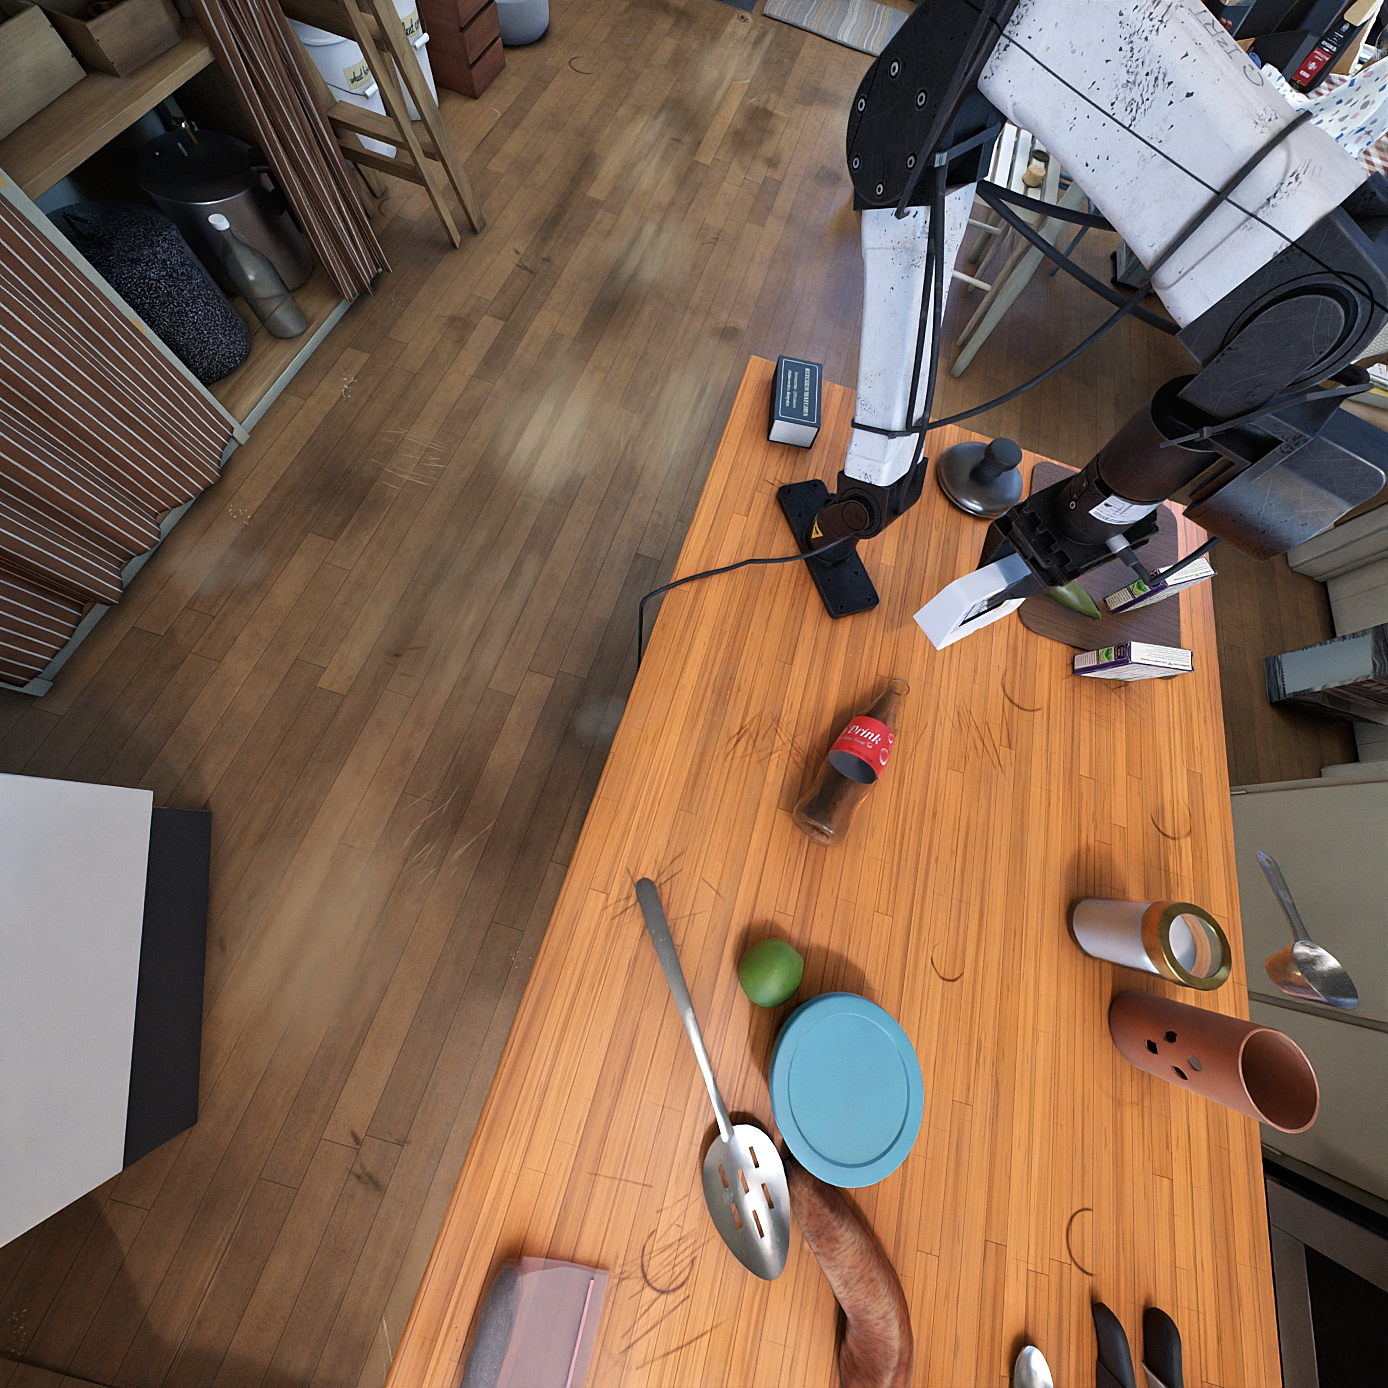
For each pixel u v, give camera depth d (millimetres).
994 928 502
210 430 1310
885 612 603
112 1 1056
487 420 1553
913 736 557
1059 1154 447
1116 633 635
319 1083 997
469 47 1924
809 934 477
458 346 1630
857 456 462
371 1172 966
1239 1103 385
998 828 536
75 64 991
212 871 1086
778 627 578
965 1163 435
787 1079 381
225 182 1301
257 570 1308
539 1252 380
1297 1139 978
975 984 483
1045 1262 421
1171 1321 403
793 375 658
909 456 453
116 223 1194
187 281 1247
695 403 1688
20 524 999
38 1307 855
